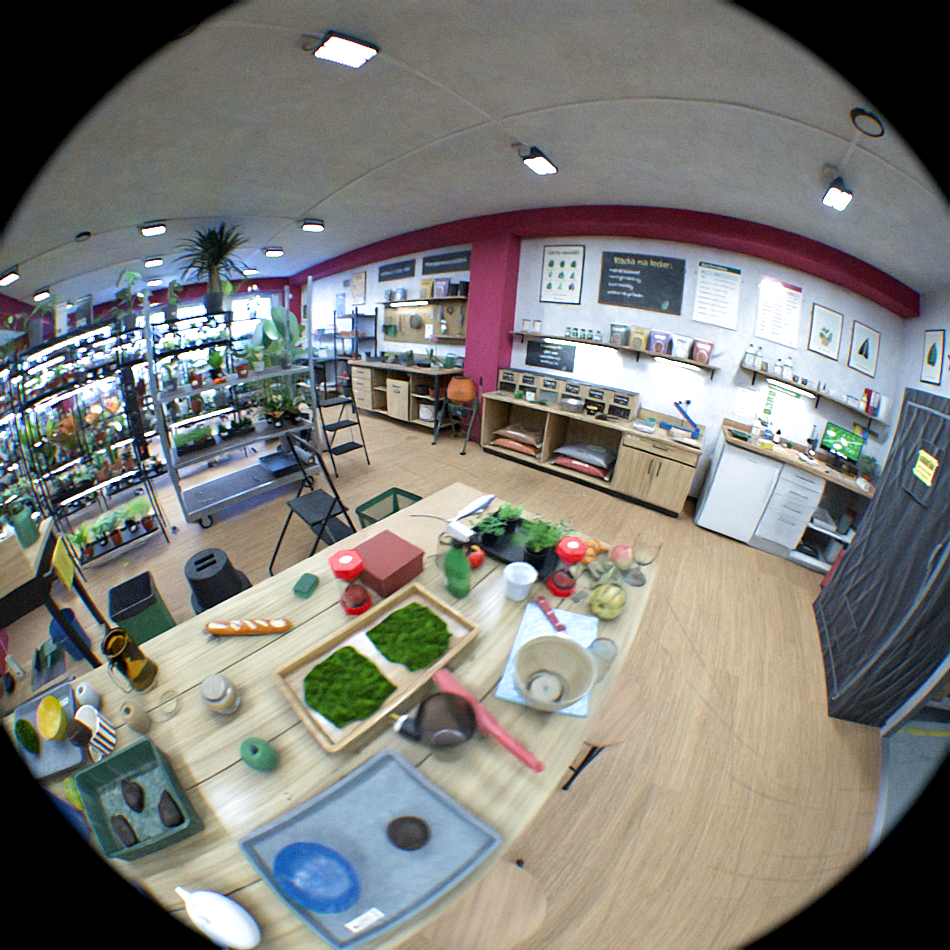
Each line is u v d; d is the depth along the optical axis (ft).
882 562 2.840
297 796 1.026
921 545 1.753
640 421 9.163
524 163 5.498
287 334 8.236
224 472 9.543
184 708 1.233
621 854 1.736
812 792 1.341
